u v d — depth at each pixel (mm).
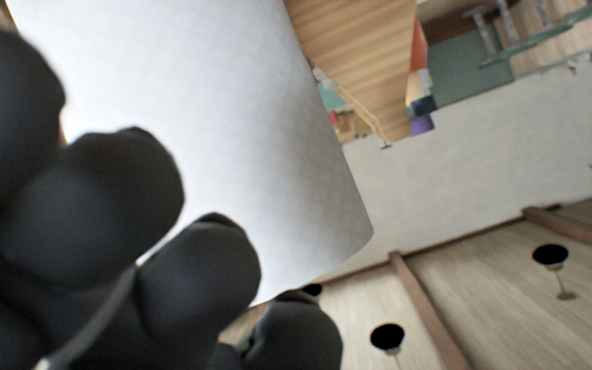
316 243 172
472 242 5318
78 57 161
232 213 162
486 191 5449
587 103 5266
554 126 5317
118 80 158
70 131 178
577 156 5335
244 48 168
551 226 4747
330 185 183
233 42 166
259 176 165
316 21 447
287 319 61
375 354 3484
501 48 5266
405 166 5485
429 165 5464
